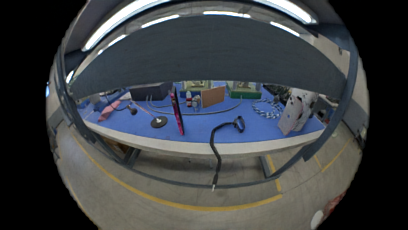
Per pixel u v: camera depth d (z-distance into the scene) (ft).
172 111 1.413
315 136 0.775
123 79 0.435
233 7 10.802
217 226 1.333
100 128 0.963
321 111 4.124
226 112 1.374
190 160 3.464
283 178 2.377
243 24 0.282
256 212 1.559
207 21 0.287
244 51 0.353
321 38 1.733
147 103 1.587
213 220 1.540
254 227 1.060
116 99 1.946
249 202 1.955
